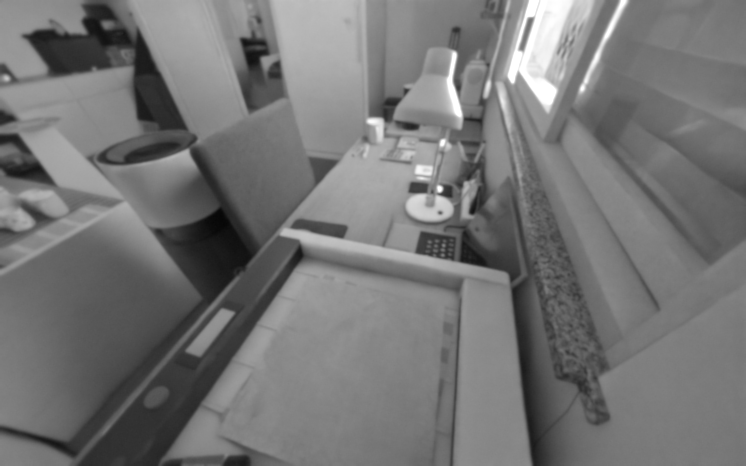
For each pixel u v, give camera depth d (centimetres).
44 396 89.5
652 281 24.3
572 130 46.6
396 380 27.4
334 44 211.3
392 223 74.8
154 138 75.3
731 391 12.6
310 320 32.7
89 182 181.5
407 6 226.6
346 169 103.3
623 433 18.1
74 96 272.6
